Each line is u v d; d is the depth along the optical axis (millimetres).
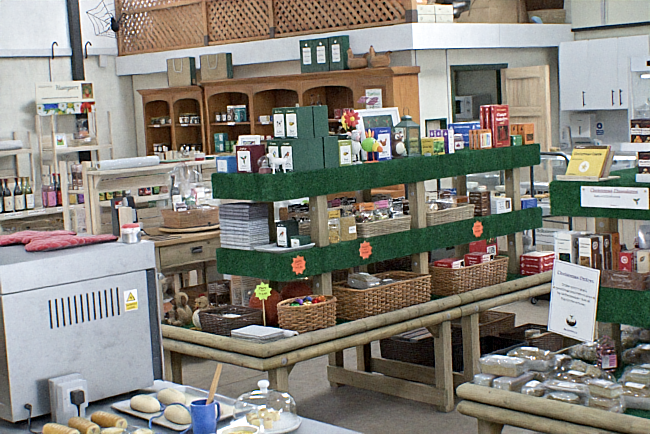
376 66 10559
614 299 4170
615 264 4361
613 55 11473
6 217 9215
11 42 13113
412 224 6306
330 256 5779
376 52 11200
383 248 6055
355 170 5876
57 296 3356
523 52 11950
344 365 7361
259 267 5673
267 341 5292
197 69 13262
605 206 4142
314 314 5484
